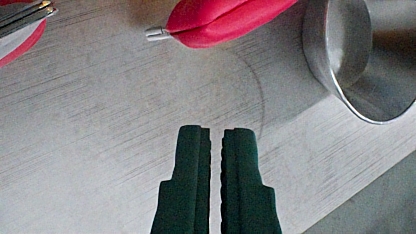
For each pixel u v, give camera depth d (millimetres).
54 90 328
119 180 361
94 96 345
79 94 339
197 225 112
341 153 509
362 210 1961
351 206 1918
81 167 343
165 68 378
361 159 530
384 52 512
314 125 482
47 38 323
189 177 128
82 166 344
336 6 483
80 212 345
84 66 339
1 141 311
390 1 498
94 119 346
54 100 329
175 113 386
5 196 315
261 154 443
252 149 145
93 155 348
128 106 361
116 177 360
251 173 133
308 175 482
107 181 356
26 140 320
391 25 507
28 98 319
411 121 581
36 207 327
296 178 472
